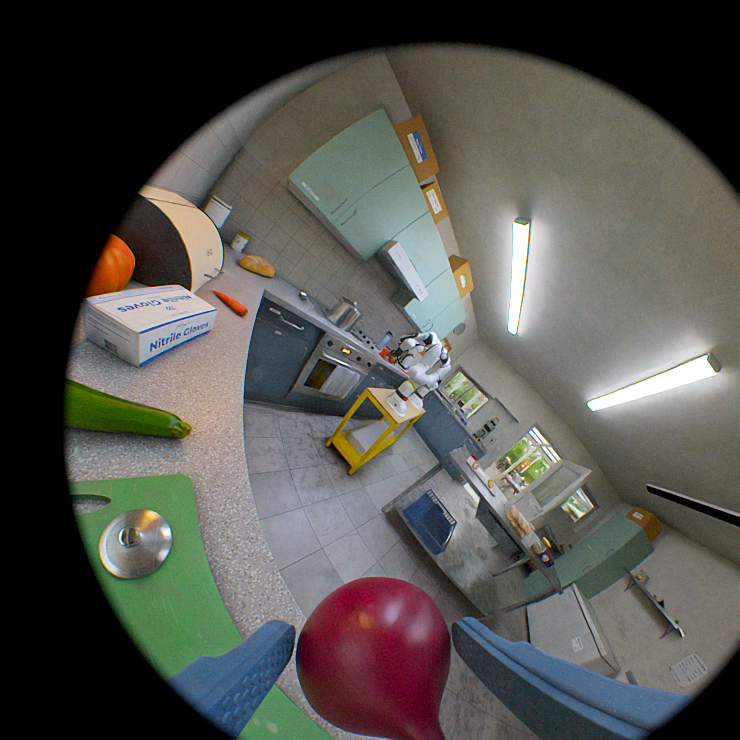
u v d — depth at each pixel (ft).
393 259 2.855
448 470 10.278
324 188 1.066
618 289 1.744
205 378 0.445
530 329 5.620
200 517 0.222
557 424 9.077
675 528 2.596
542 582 5.443
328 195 1.209
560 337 4.486
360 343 4.059
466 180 1.797
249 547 0.323
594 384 4.461
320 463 3.725
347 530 3.035
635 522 4.114
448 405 11.265
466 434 9.863
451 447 10.124
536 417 9.612
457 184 2.006
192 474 0.259
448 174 1.803
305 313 2.319
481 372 11.140
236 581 0.208
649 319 1.541
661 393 2.098
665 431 2.367
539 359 6.748
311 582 1.679
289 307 2.011
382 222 2.196
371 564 2.802
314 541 2.282
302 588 1.497
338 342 3.365
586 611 2.654
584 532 7.537
